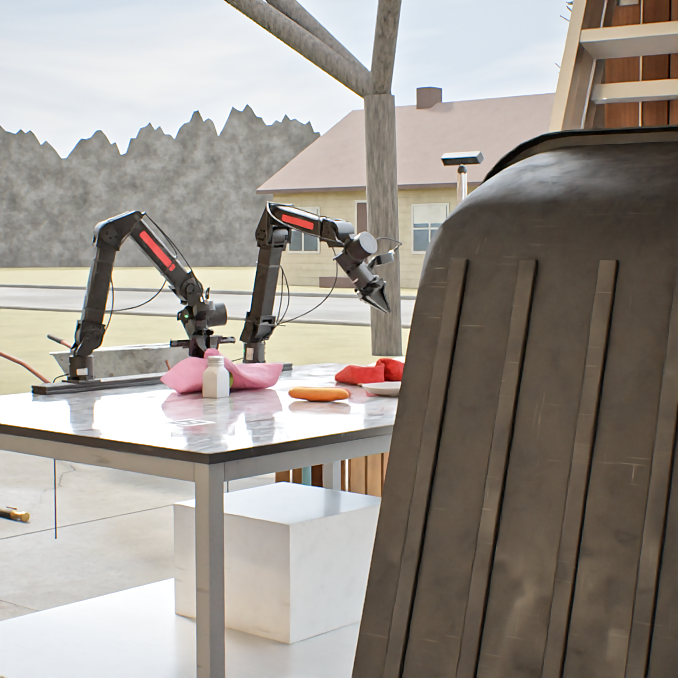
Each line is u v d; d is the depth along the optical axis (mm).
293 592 2980
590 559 1739
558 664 1715
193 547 3173
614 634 1697
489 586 1801
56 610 3260
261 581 3028
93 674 2771
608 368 1799
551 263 1890
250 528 3043
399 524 1896
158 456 2386
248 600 3059
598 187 1953
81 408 2942
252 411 2885
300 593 2998
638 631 1674
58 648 2951
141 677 2752
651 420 1749
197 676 2363
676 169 1947
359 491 5424
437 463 1892
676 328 1757
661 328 1776
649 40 2233
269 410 2902
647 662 1661
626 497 1737
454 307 1938
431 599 1839
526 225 1949
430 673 1810
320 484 5865
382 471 5544
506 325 1895
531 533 1791
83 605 3305
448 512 1862
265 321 3744
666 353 1755
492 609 1790
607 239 1869
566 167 2065
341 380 3475
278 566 2990
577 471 1773
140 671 2790
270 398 3132
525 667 1745
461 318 1936
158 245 3352
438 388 1915
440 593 1835
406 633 1838
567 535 1756
